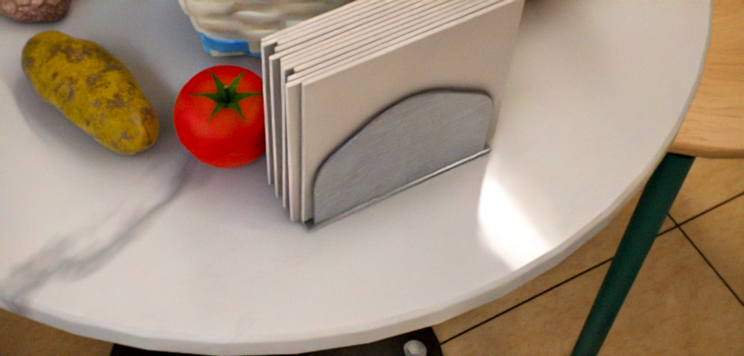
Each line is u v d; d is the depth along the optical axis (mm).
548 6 750
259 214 652
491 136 682
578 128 696
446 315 635
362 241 645
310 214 644
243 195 658
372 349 1374
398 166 644
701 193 1557
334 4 650
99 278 624
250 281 628
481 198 665
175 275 628
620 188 673
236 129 633
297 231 647
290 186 618
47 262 628
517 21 602
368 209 657
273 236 644
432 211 658
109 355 1386
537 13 746
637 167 682
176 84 700
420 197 663
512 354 1411
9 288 619
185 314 615
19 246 633
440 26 574
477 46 601
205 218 649
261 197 658
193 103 637
